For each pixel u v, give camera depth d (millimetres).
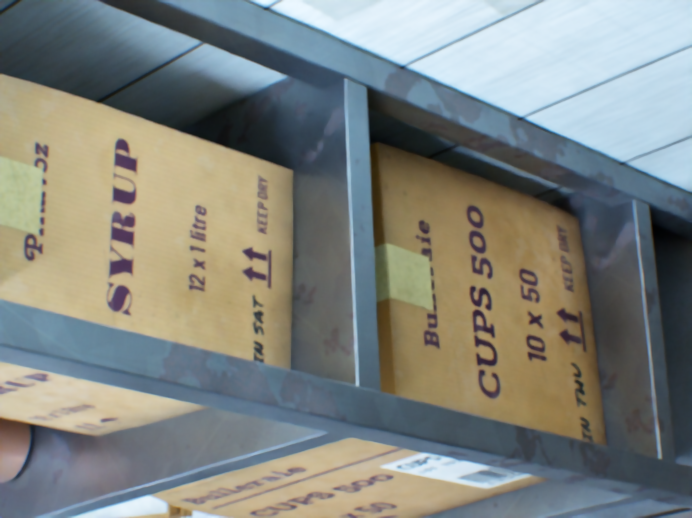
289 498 1558
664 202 1594
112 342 1064
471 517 1617
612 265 1562
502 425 1323
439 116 1378
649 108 1456
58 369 1052
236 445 1301
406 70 1372
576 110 1455
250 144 1373
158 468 1365
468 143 1430
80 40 1301
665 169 1584
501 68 1374
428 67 1368
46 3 1243
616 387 1527
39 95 1162
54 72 1349
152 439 1379
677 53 1359
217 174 1264
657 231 1708
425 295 1396
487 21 1298
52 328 1033
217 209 1256
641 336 1519
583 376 1524
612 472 1412
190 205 1237
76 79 1363
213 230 1248
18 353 1018
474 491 1575
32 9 1251
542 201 1565
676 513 1615
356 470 1478
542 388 1473
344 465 1459
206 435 1330
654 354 1512
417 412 1255
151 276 1195
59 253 1141
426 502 1602
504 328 1460
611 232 1571
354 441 1391
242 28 1233
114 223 1182
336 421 1194
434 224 1436
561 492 1545
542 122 1476
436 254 1425
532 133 1466
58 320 1038
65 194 1156
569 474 1382
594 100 1437
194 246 1231
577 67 1377
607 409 1529
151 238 1203
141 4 1184
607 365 1540
